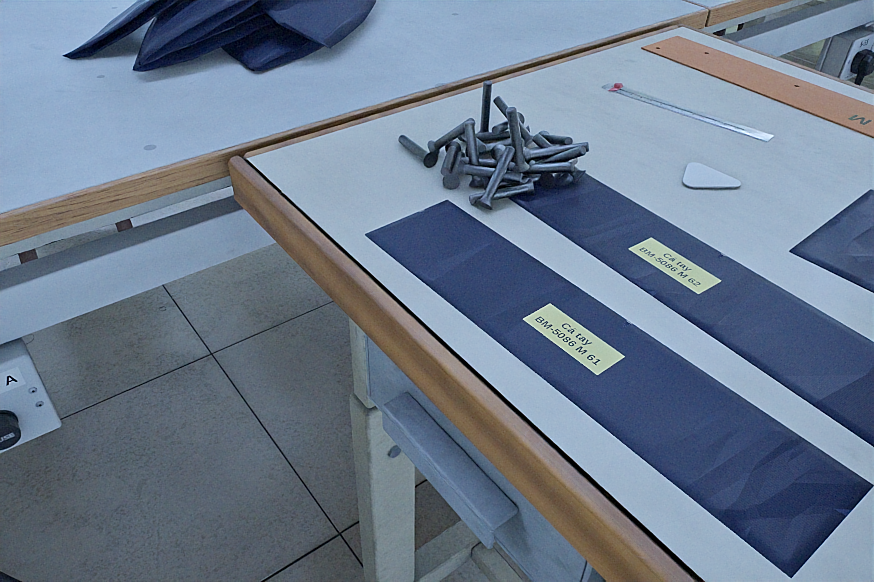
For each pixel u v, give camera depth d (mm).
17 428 530
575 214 485
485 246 453
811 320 404
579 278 433
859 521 305
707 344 389
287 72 668
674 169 540
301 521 1140
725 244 464
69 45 709
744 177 532
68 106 602
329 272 454
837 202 507
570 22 793
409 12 808
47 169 520
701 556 291
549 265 442
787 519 303
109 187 508
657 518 304
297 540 1114
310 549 1102
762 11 980
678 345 388
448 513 1157
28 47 703
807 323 402
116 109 599
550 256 450
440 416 418
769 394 361
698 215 490
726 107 628
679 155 557
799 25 1001
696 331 397
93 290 548
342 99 624
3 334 522
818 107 627
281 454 1241
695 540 296
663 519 304
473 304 408
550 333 391
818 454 330
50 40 718
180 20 661
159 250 565
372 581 944
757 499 310
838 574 286
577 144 505
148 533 1118
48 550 1092
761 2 902
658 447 331
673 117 610
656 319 405
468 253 447
